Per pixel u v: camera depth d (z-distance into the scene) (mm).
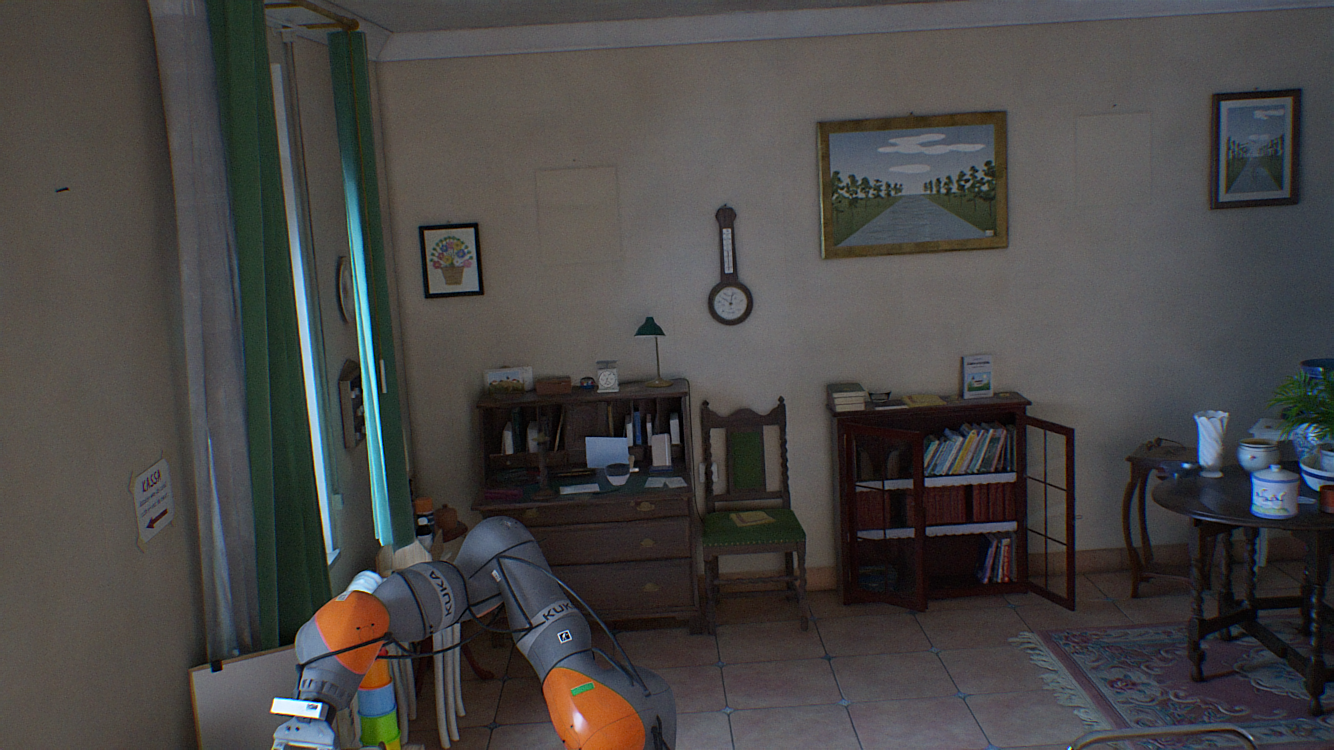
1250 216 5959
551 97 5788
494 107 5790
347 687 2227
